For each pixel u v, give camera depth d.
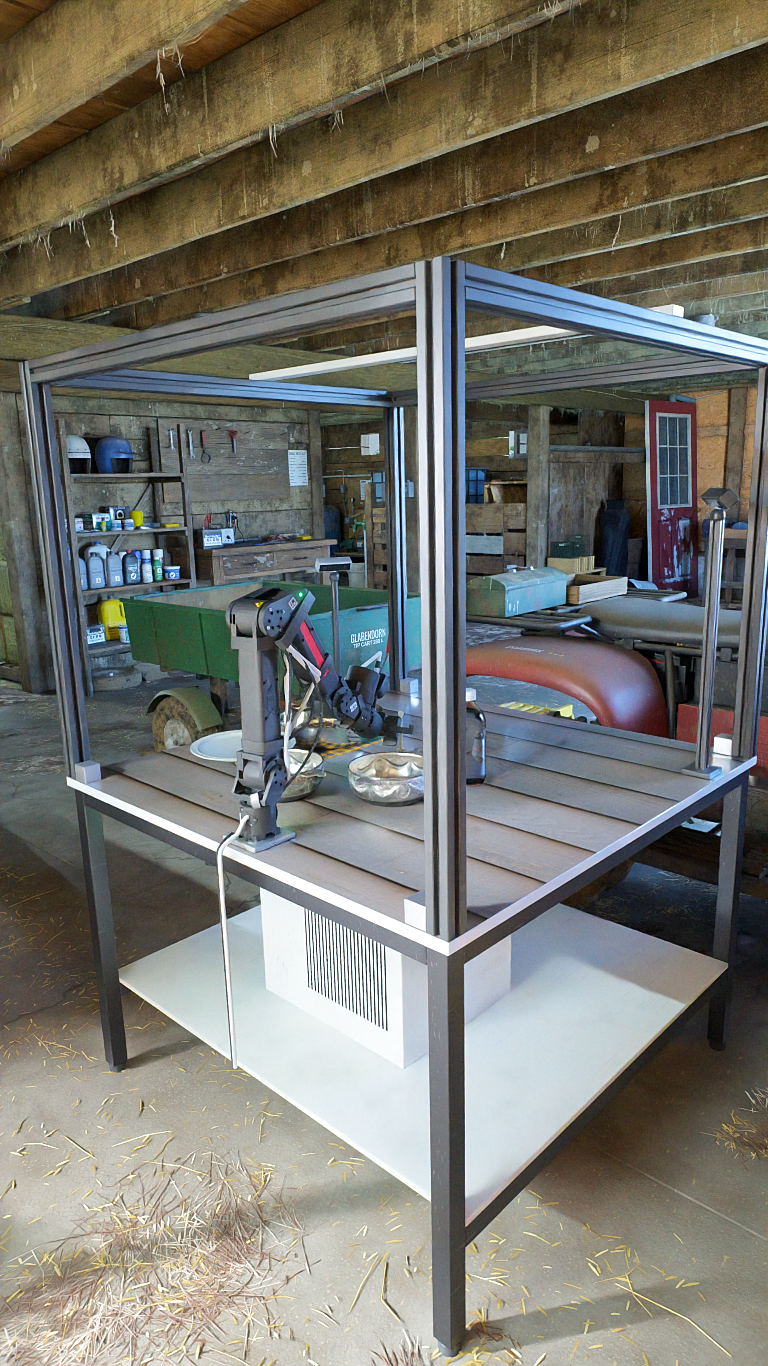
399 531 2.413
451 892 1.123
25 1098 1.909
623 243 3.121
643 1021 1.746
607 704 2.346
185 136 2.208
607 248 3.167
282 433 6.979
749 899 2.723
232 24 1.954
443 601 1.031
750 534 1.747
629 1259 1.479
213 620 3.684
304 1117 1.830
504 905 1.231
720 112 2.099
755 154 2.420
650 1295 1.413
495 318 4.891
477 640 7.257
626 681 2.437
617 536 7.874
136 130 2.332
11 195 2.819
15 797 3.799
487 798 1.648
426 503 1.021
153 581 5.982
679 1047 2.025
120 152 2.393
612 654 2.567
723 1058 1.983
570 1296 1.414
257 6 1.876
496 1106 1.519
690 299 4.154
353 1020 1.696
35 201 2.729
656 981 1.883
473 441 11.024
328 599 4.413
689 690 2.749
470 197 2.595
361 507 12.331
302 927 1.756
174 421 6.238
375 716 1.687
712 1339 1.338
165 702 3.831
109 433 5.910
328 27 1.844
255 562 6.348
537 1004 1.811
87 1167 1.709
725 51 1.714
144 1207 1.609
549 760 1.862
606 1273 1.454
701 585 9.341
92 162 2.487
